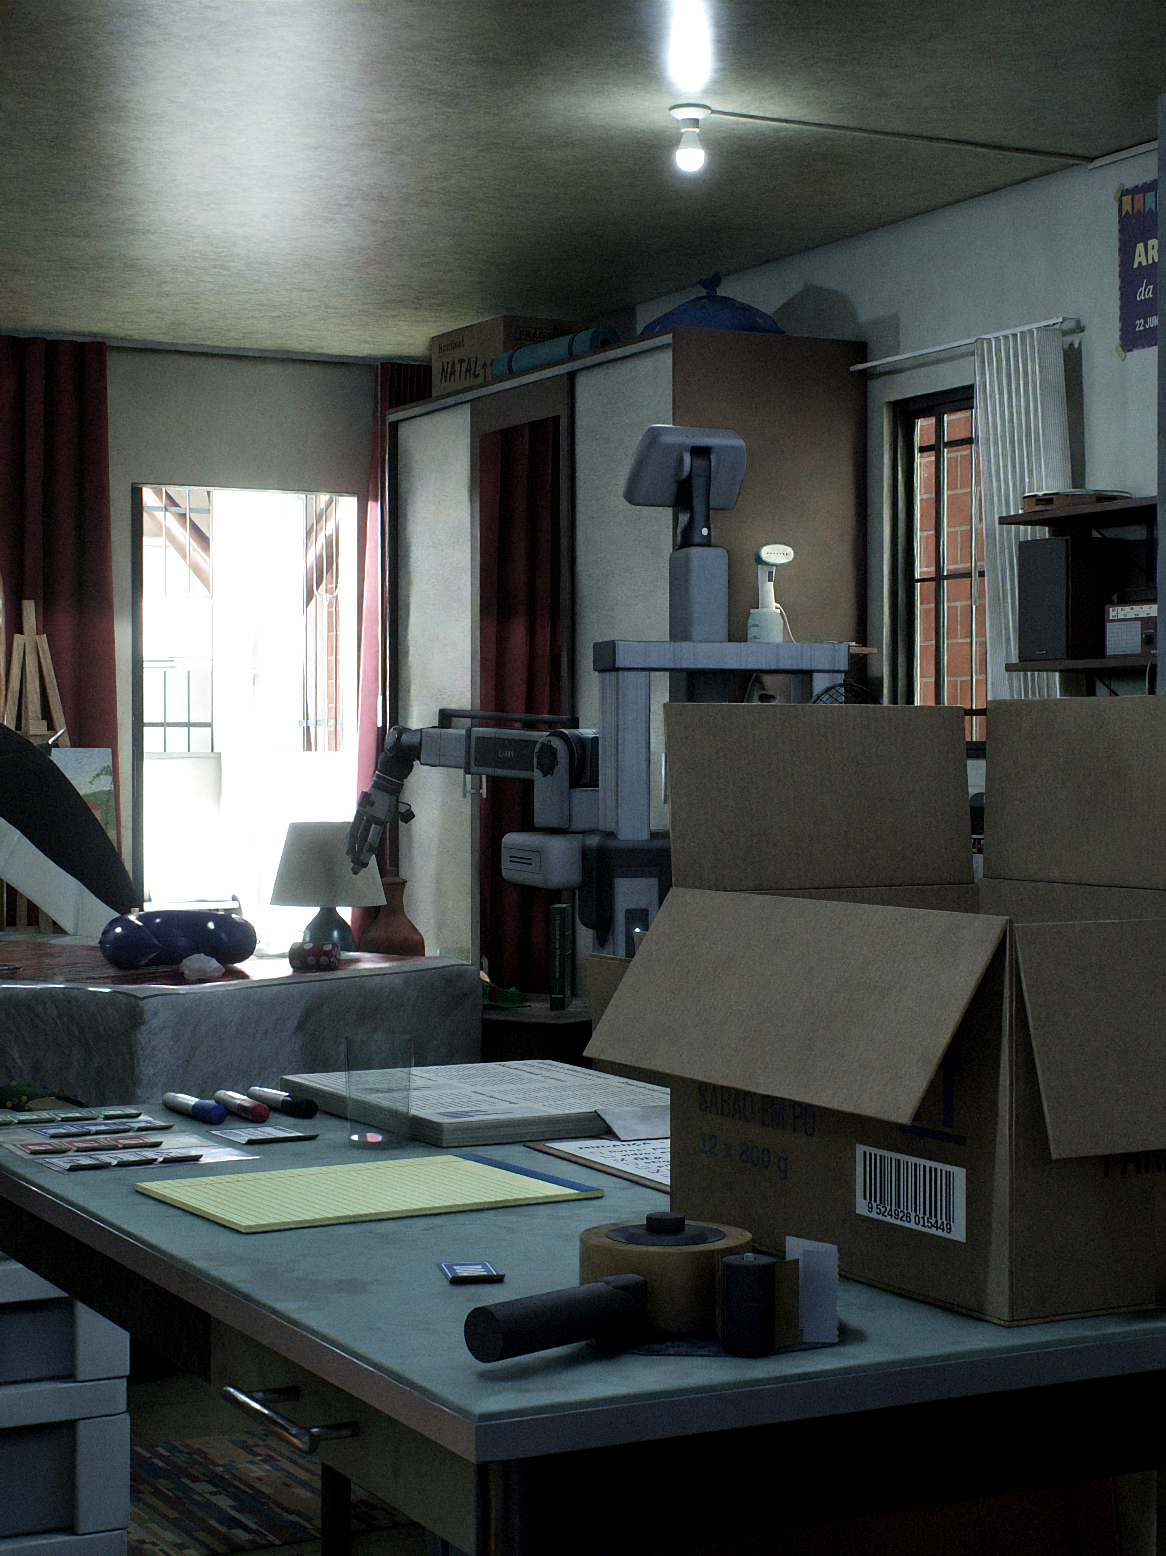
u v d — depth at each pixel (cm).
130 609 953.4
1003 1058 156.8
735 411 723.6
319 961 502.8
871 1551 239.2
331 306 866.8
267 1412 160.4
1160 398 199.6
